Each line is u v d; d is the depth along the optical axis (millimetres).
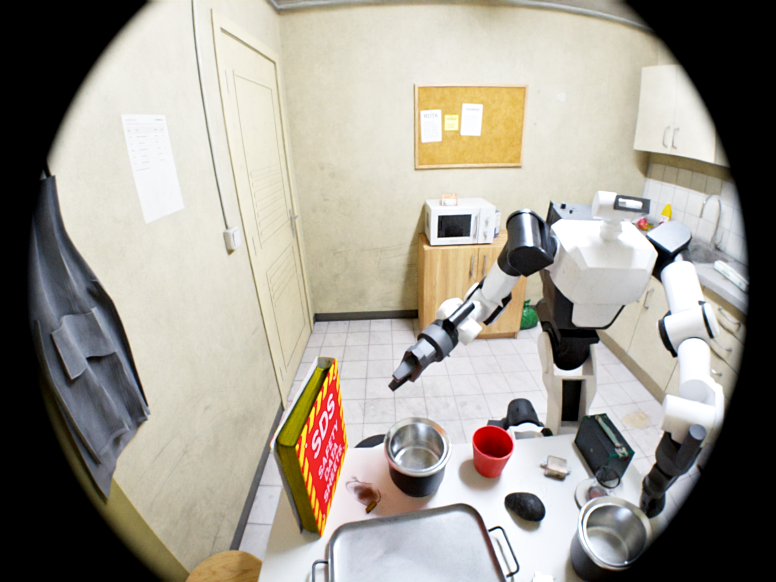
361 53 2131
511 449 775
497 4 1995
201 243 1167
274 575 600
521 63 2155
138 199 832
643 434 1674
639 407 1861
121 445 695
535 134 2357
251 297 1609
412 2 1998
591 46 2085
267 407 1747
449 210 2208
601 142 2371
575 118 2303
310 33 2069
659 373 1807
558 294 885
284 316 2121
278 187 2079
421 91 2226
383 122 2323
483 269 2349
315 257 2743
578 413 1021
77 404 567
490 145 2379
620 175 2474
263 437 1660
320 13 2017
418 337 830
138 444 780
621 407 1881
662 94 1853
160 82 895
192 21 1029
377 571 609
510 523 686
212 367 1209
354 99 2256
